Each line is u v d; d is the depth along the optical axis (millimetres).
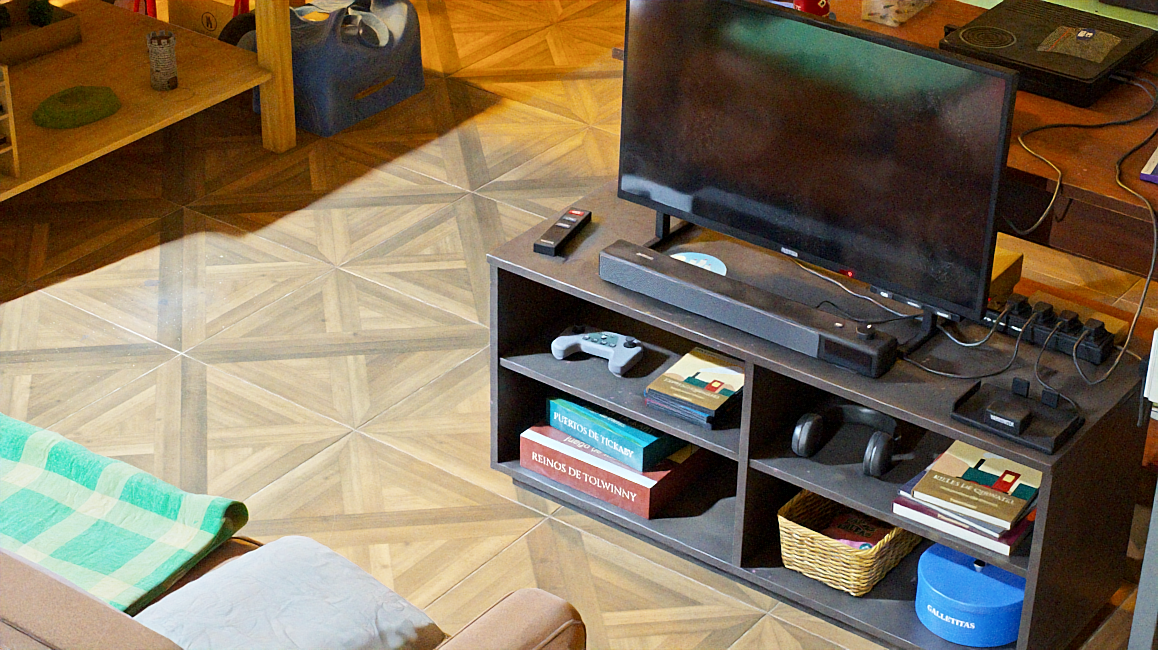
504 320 4046
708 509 4058
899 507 3644
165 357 4611
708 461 4155
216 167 5388
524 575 3974
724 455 3824
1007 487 3640
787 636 3832
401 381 4541
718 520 4028
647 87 3878
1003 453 3441
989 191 3536
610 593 3931
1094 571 3746
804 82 3673
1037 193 3799
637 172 3964
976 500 3606
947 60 3494
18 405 4442
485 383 4539
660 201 3957
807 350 3651
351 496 4181
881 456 3704
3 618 2605
